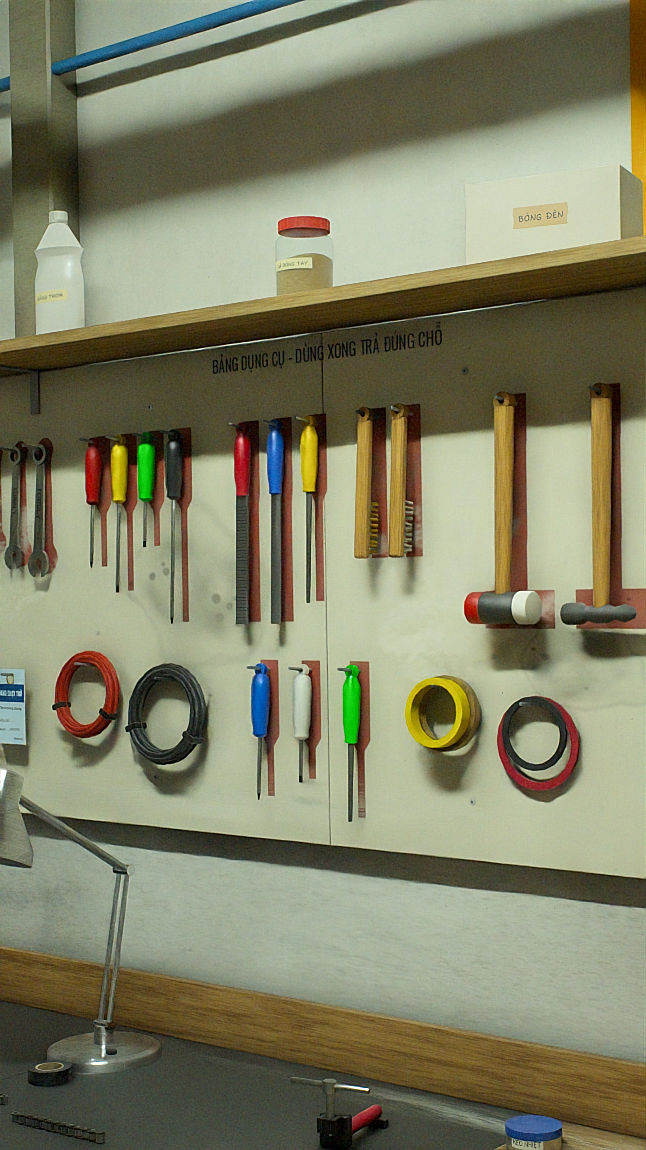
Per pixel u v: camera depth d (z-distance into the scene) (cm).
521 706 219.2
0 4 290.7
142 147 269.5
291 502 246.0
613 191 198.2
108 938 253.8
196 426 258.0
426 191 234.4
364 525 231.7
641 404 210.0
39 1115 223.8
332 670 241.3
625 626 211.5
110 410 269.9
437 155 233.2
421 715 228.7
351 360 238.9
